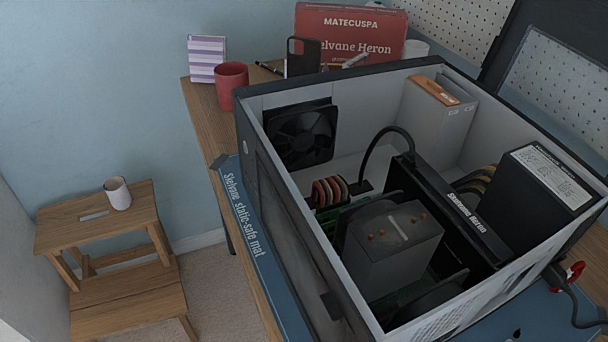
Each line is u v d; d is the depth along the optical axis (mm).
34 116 861
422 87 580
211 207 1385
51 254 906
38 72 797
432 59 618
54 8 723
